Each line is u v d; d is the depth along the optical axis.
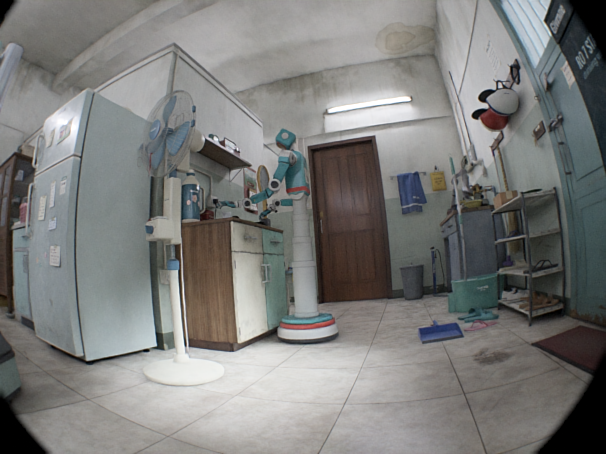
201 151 2.268
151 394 0.940
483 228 2.431
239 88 4.840
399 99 3.962
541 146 1.407
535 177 1.573
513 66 1.492
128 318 1.455
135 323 1.495
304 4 3.068
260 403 0.934
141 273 1.621
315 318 1.912
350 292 3.955
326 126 4.328
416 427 0.631
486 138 2.540
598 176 0.823
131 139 1.651
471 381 0.833
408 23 3.329
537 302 1.350
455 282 2.147
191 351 1.670
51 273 1.191
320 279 4.028
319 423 0.756
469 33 2.164
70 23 2.522
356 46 3.893
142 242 1.669
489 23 1.642
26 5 1.856
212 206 2.346
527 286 1.792
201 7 2.647
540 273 1.248
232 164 2.614
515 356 0.909
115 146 1.525
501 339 1.182
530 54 1.241
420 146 3.851
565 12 0.308
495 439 0.437
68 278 1.136
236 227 1.823
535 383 0.619
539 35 1.039
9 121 2.658
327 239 4.167
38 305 1.229
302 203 2.137
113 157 1.508
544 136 1.338
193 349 1.722
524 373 0.726
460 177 3.616
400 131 3.969
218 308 1.740
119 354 1.327
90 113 1.343
